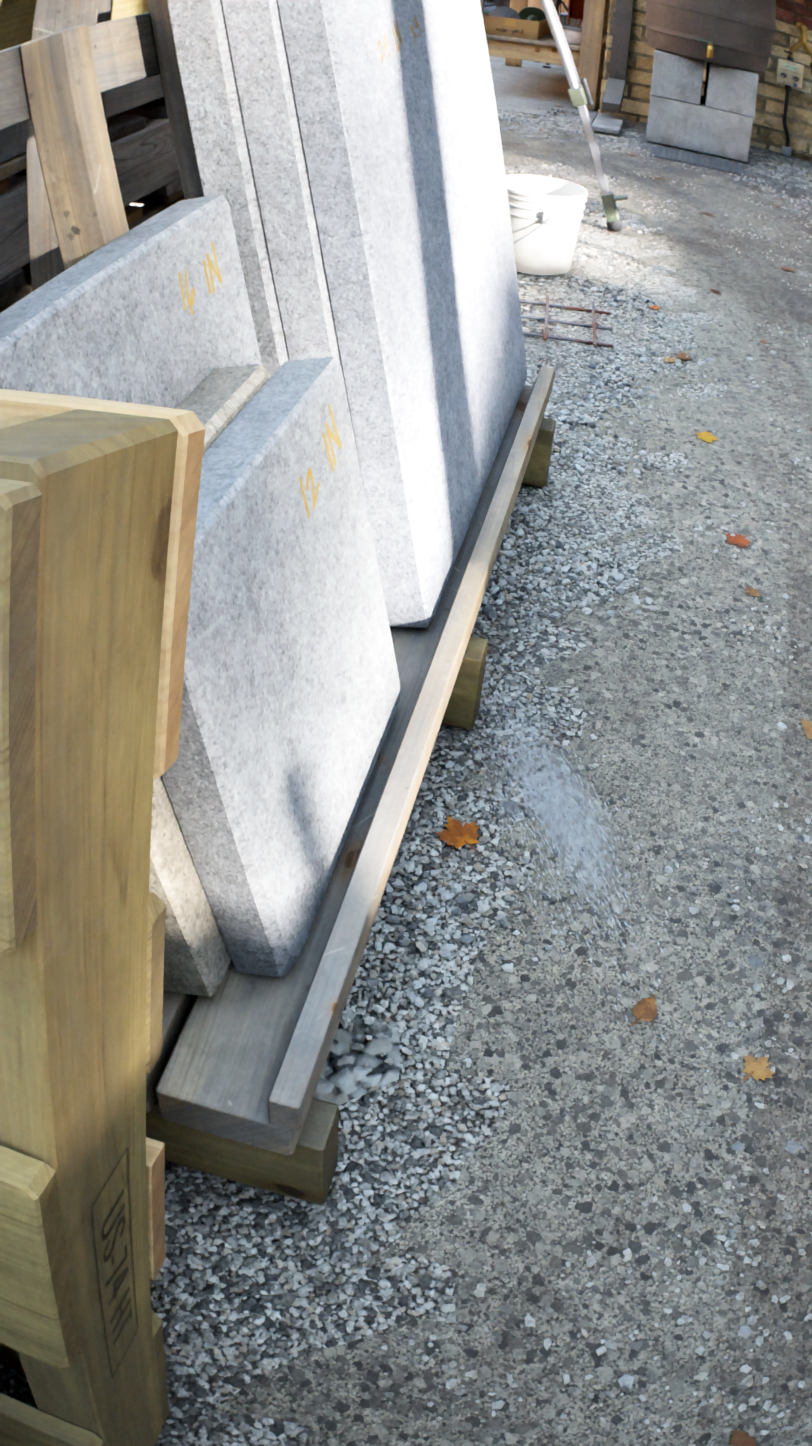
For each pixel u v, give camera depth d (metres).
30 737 0.282
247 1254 0.691
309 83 0.707
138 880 0.390
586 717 1.137
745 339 2.035
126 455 0.305
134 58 0.712
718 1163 0.759
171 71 0.748
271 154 0.745
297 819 0.704
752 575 1.366
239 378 0.710
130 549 0.323
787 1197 0.735
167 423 0.334
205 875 0.656
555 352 1.881
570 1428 0.596
